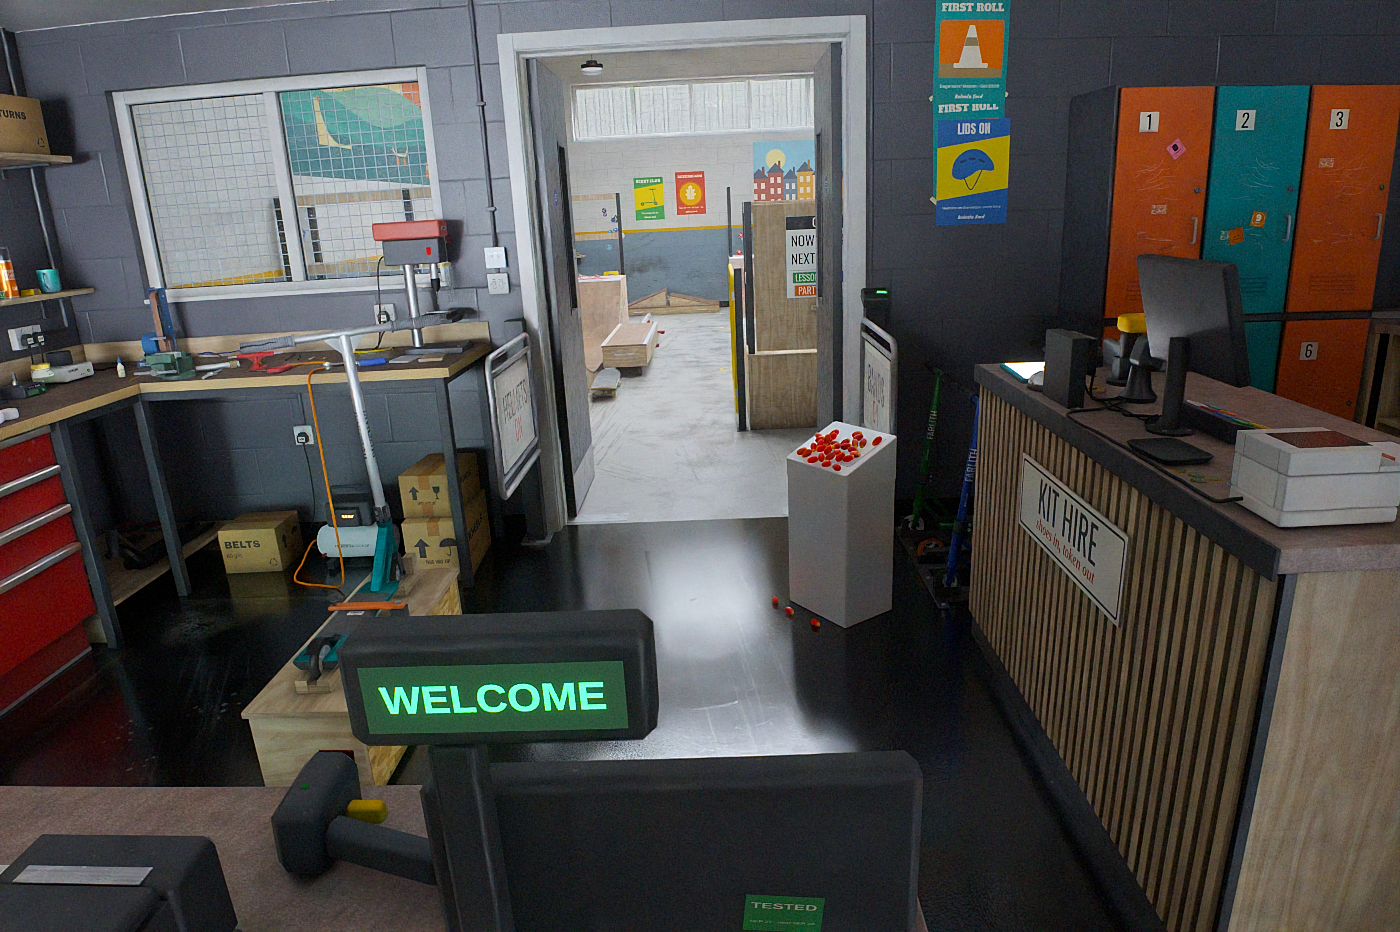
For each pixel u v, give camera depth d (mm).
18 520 2680
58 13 3222
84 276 3725
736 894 485
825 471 2903
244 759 2387
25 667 2754
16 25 3329
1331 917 1414
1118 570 1738
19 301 3267
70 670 2916
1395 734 1304
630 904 488
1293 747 1312
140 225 3702
